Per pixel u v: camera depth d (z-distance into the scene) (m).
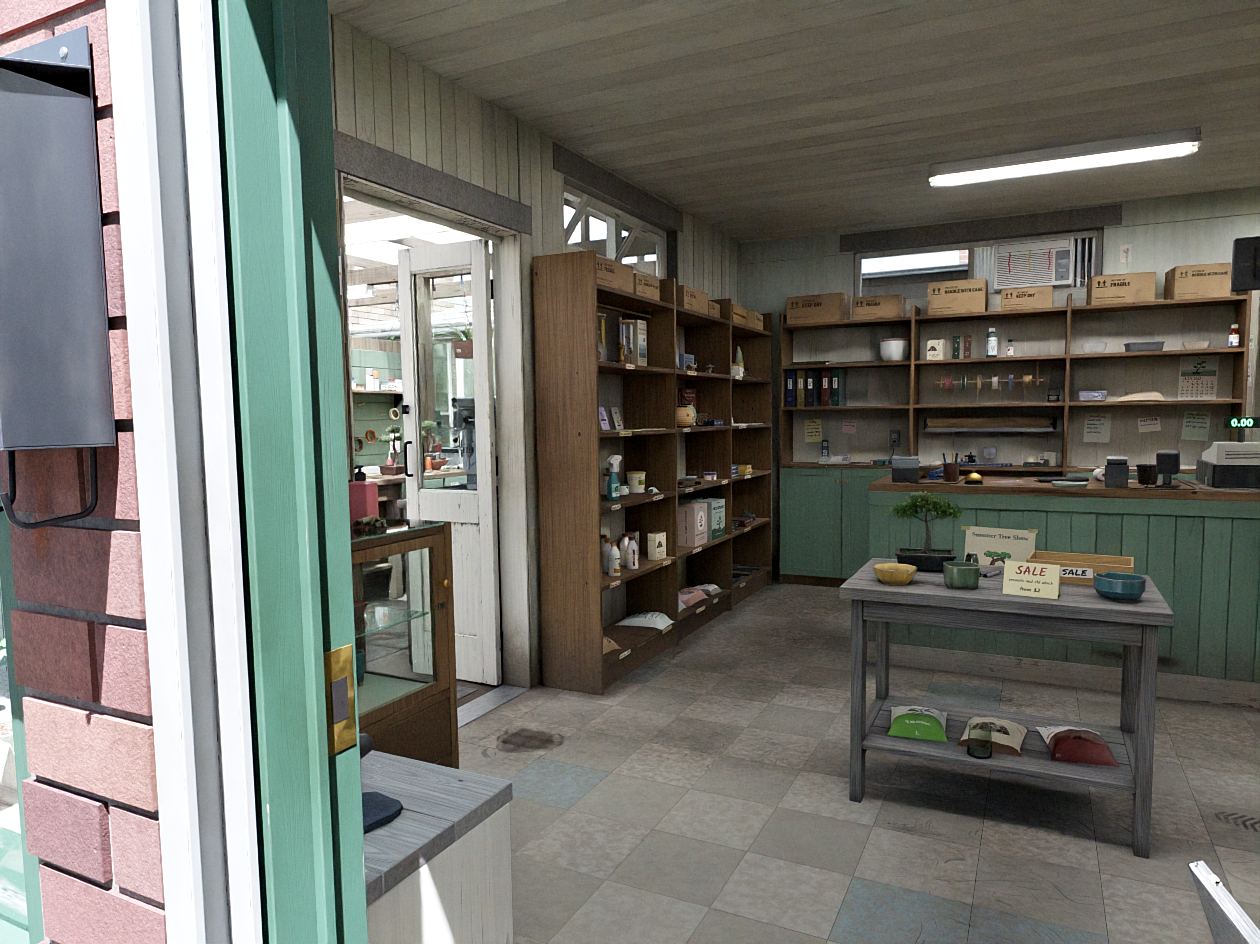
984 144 4.100
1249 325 4.762
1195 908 2.099
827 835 2.486
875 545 4.140
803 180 4.691
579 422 3.684
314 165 0.708
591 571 3.720
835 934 2.014
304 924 0.719
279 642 0.687
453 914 1.138
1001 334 5.611
